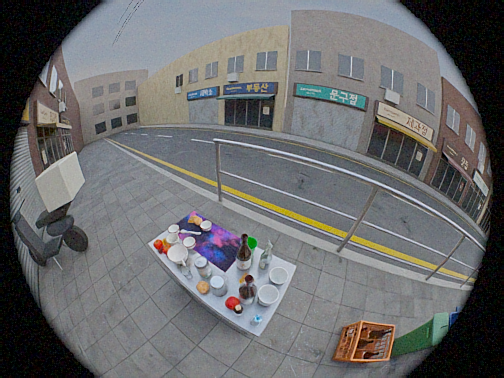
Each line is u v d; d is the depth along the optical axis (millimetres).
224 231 866
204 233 840
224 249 753
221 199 2148
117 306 627
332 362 415
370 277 1050
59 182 466
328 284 1081
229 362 507
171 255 641
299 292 1043
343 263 1270
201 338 652
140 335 504
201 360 486
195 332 686
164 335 590
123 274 930
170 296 908
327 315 814
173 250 663
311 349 572
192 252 712
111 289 736
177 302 877
